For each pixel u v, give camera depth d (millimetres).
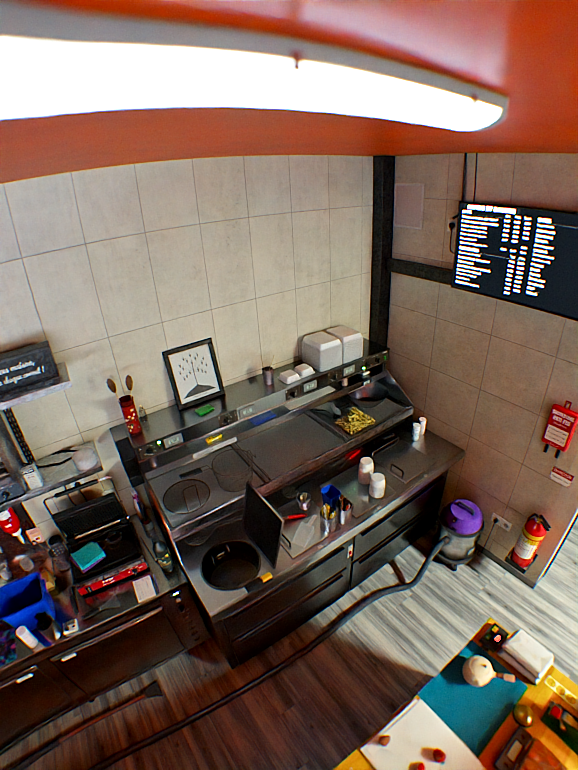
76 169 1497
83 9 267
